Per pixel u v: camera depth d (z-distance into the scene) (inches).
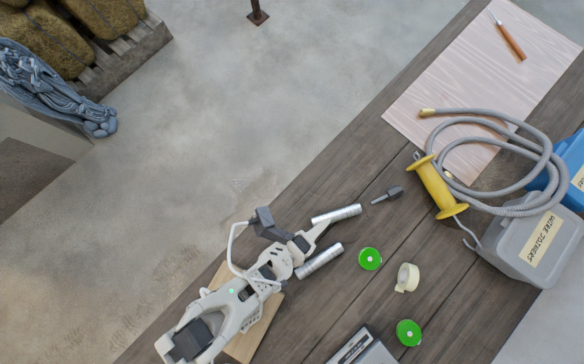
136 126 59.74
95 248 53.62
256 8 62.80
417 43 64.24
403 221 20.68
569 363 14.66
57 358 49.08
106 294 51.58
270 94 61.35
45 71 43.90
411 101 22.96
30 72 41.67
